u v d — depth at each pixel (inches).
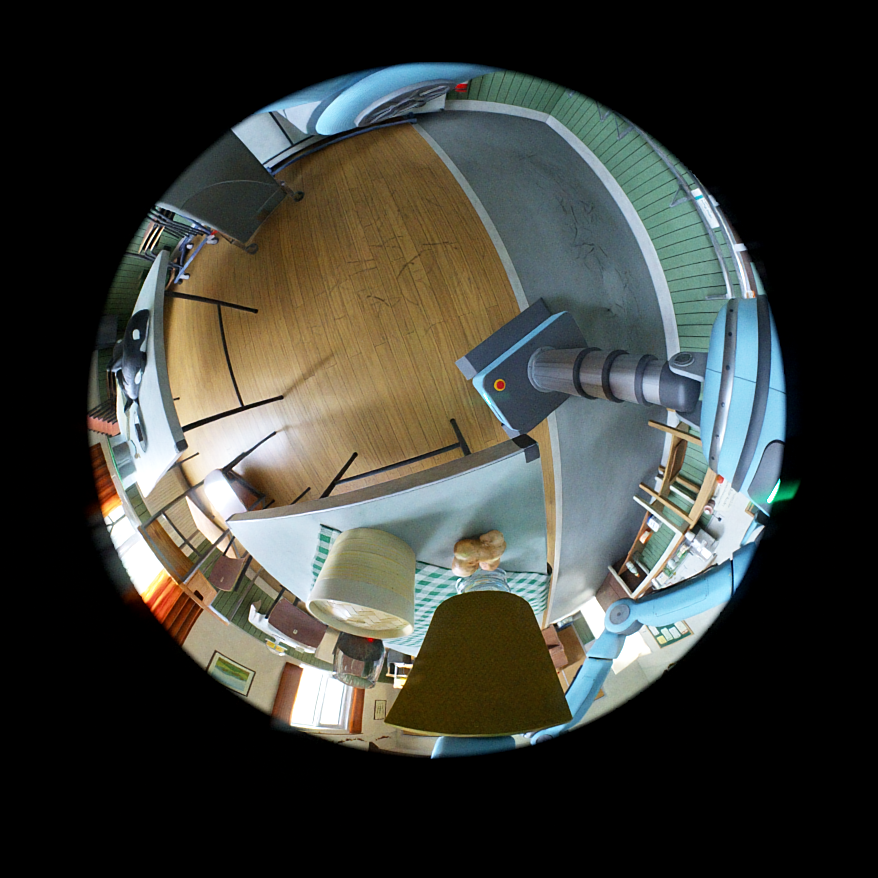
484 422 40.05
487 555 9.59
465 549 9.95
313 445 39.50
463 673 1.97
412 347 35.88
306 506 11.03
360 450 40.23
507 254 31.84
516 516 10.82
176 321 26.43
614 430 42.88
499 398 29.09
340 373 36.25
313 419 38.12
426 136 20.22
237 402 35.91
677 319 29.22
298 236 27.79
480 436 40.74
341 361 35.71
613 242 29.78
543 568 12.92
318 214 26.73
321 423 38.41
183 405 34.07
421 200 27.92
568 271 32.76
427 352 36.24
